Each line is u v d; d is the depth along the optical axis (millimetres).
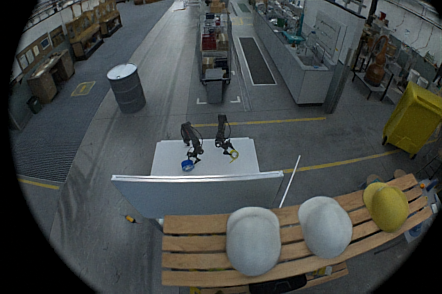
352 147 3315
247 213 841
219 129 2152
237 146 2435
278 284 1298
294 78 4076
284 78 4694
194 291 1670
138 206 1525
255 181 1322
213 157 2303
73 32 5445
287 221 820
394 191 756
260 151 3268
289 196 2658
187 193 1374
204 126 3667
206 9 10530
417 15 4100
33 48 3625
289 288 1270
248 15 9555
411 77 4571
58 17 4553
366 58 6441
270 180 1334
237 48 6274
